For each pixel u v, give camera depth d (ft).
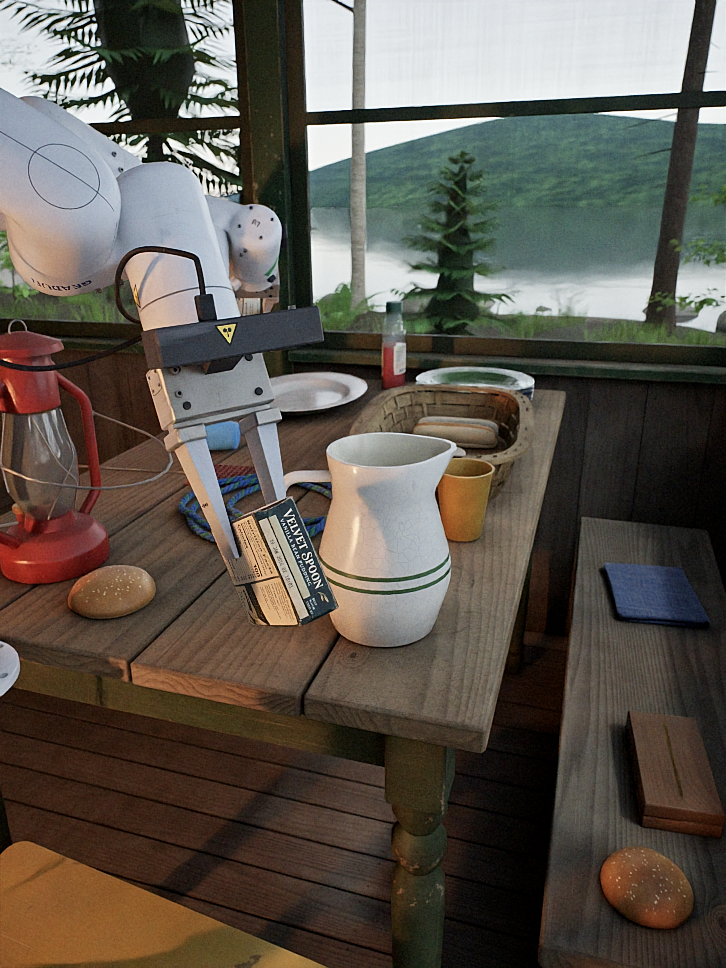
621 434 6.105
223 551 1.886
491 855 4.593
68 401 7.703
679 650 4.063
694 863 2.759
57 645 2.462
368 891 4.363
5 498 7.394
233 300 1.883
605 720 3.523
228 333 1.642
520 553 3.066
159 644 2.460
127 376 7.378
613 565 4.904
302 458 4.244
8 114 1.531
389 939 4.077
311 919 4.197
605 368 5.873
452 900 4.300
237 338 1.655
